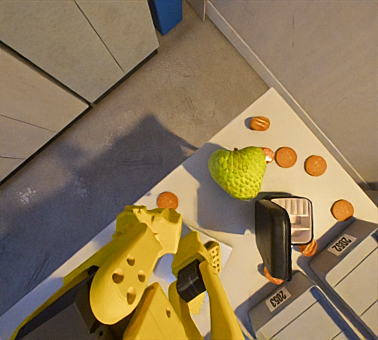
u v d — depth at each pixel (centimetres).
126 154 119.2
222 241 28.3
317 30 73.2
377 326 27.8
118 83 117.6
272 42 94.4
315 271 26.6
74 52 76.8
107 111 119.6
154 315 5.7
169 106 119.4
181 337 6.2
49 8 59.5
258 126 27.1
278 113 28.8
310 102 101.3
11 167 105.8
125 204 118.8
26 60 72.4
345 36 67.0
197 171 28.8
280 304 25.3
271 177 28.7
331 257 26.0
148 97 119.5
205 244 27.4
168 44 119.9
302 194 28.7
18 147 97.4
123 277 5.4
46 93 83.1
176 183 28.8
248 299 28.5
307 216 26.3
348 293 27.9
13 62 64.7
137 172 119.0
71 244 118.7
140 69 119.8
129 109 119.5
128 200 118.8
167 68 119.7
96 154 119.3
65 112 100.2
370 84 71.2
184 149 119.0
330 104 91.9
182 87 119.5
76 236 118.7
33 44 64.4
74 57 78.5
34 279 118.6
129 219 12.4
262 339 25.8
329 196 28.7
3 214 119.2
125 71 106.3
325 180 28.7
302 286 25.4
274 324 27.9
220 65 119.5
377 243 27.9
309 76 90.6
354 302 27.8
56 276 28.7
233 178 19.3
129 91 119.6
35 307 28.7
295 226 26.7
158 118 119.3
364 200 28.6
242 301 28.5
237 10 98.4
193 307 20.1
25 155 105.7
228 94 119.3
